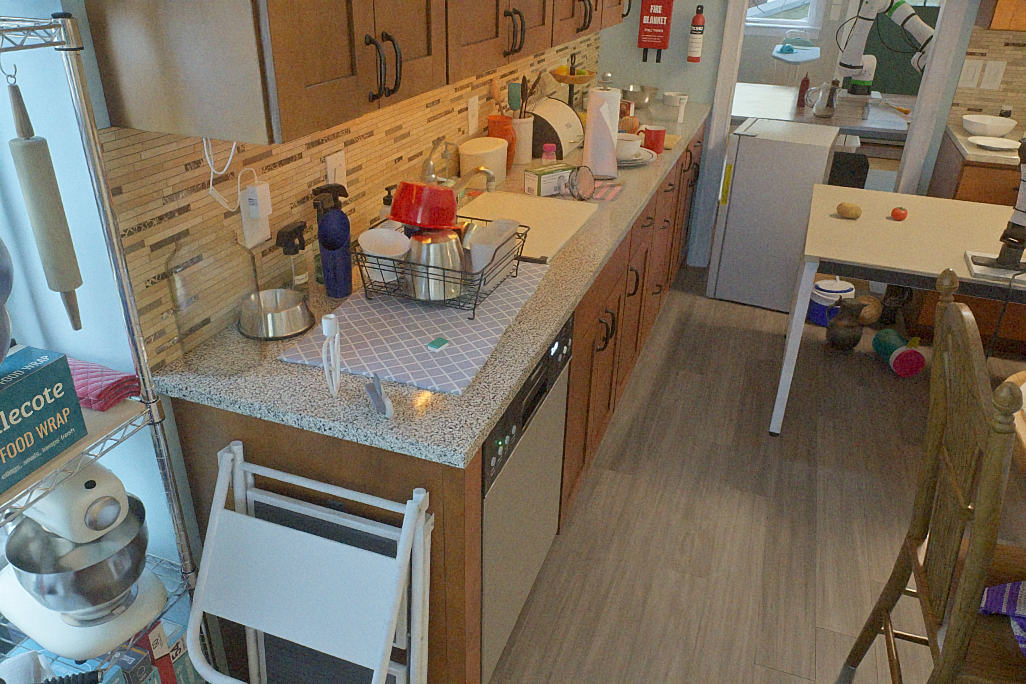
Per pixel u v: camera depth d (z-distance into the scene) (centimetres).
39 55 117.3
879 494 259.3
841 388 321.7
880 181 528.7
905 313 381.9
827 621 209.6
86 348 143.3
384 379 141.7
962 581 132.6
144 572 148.8
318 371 143.7
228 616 137.6
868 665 197.0
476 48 176.2
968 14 348.0
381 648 128.1
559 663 195.3
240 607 137.0
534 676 191.7
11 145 111.7
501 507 155.8
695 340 358.0
